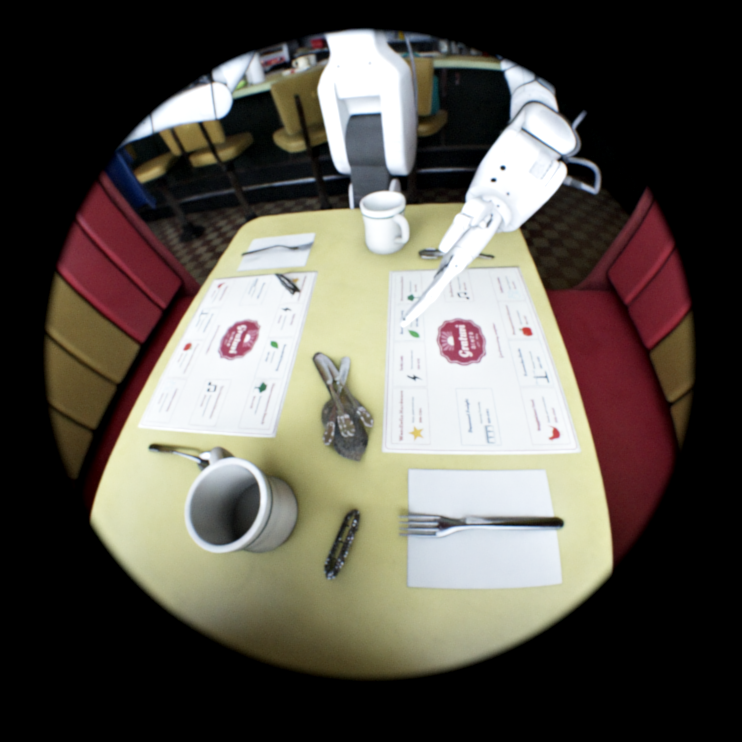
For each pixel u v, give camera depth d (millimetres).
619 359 695
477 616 246
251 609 270
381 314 494
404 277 542
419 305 325
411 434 366
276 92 1201
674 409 516
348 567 289
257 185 2226
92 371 694
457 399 386
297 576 288
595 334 750
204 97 518
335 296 535
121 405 808
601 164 1847
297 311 524
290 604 272
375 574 282
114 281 764
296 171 2238
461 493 318
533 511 295
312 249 635
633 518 482
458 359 423
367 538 304
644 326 635
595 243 1662
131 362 812
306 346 473
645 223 620
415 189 1874
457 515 305
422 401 391
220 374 461
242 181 2333
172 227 2521
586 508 288
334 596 273
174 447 394
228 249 686
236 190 1968
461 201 2094
